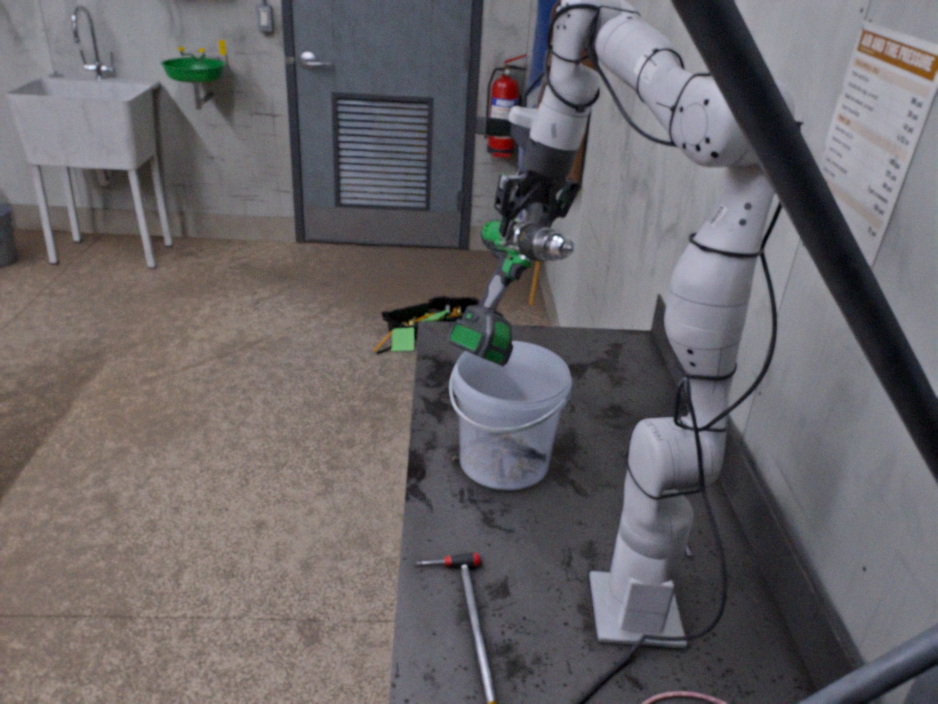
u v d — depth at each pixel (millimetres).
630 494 1033
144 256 4228
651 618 1093
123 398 3073
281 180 4333
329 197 4384
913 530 910
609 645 1096
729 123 779
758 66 259
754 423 1361
